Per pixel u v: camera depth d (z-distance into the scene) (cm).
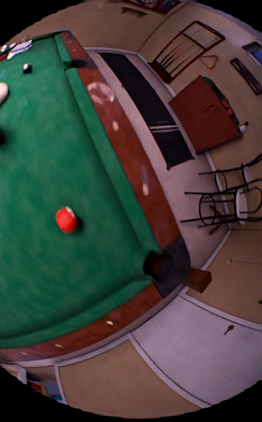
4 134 22.7
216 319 84.6
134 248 43.5
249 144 129.2
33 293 25.3
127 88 137.5
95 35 71.0
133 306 36.6
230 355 35.7
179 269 46.8
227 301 97.6
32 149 29.2
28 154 28.6
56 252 31.6
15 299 21.0
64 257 32.6
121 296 35.2
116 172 38.1
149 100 153.6
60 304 29.1
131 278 41.9
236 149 151.1
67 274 32.2
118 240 41.1
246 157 143.1
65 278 31.7
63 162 34.4
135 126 138.0
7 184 25.0
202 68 107.4
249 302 77.1
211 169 205.5
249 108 98.7
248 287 94.9
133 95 141.0
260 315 53.8
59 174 33.7
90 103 34.8
